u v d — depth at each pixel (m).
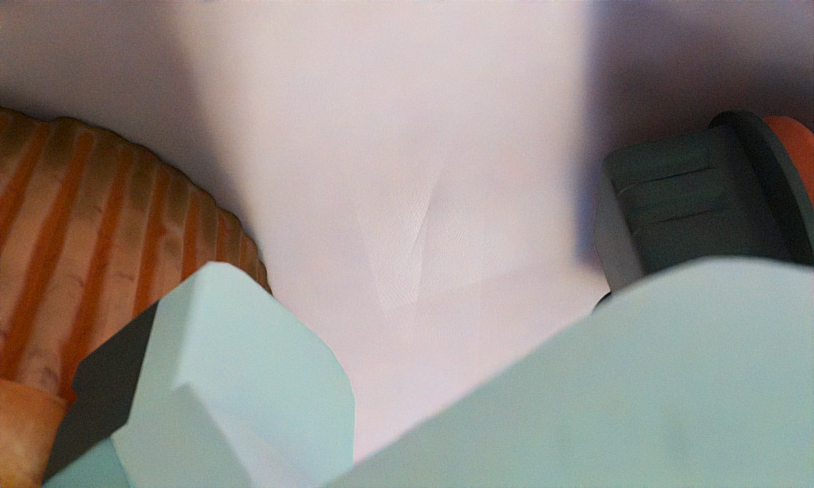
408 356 0.169
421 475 0.050
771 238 0.120
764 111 0.134
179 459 0.084
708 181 0.123
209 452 0.082
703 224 0.121
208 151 0.145
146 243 0.136
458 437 0.051
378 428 0.181
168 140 0.144
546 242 0.151
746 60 0.130
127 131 0.144
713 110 0.135
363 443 0.184
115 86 0.139
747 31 0.127
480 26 0.129
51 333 0.118
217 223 0.148
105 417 0.099
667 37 0.128
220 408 0.093
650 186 0.123
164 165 0.146
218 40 0.133
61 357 0.118
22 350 0.117
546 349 0.051
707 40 0.128
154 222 0.139
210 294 0.104
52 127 0.141
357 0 0.128
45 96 0.141
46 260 0.127
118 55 0.136
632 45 0.129
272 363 0.106
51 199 0.132
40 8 0.132
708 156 0.125
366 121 0.140
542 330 0.163
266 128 0.142
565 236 0.150
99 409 0.101
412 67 0.134
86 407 0.103
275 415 0.102
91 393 0.104
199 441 0.084
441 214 0.149
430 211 0.149
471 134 0.140
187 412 0.089
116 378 0.103
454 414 0.052
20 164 0.136
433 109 0.138
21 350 0.117
